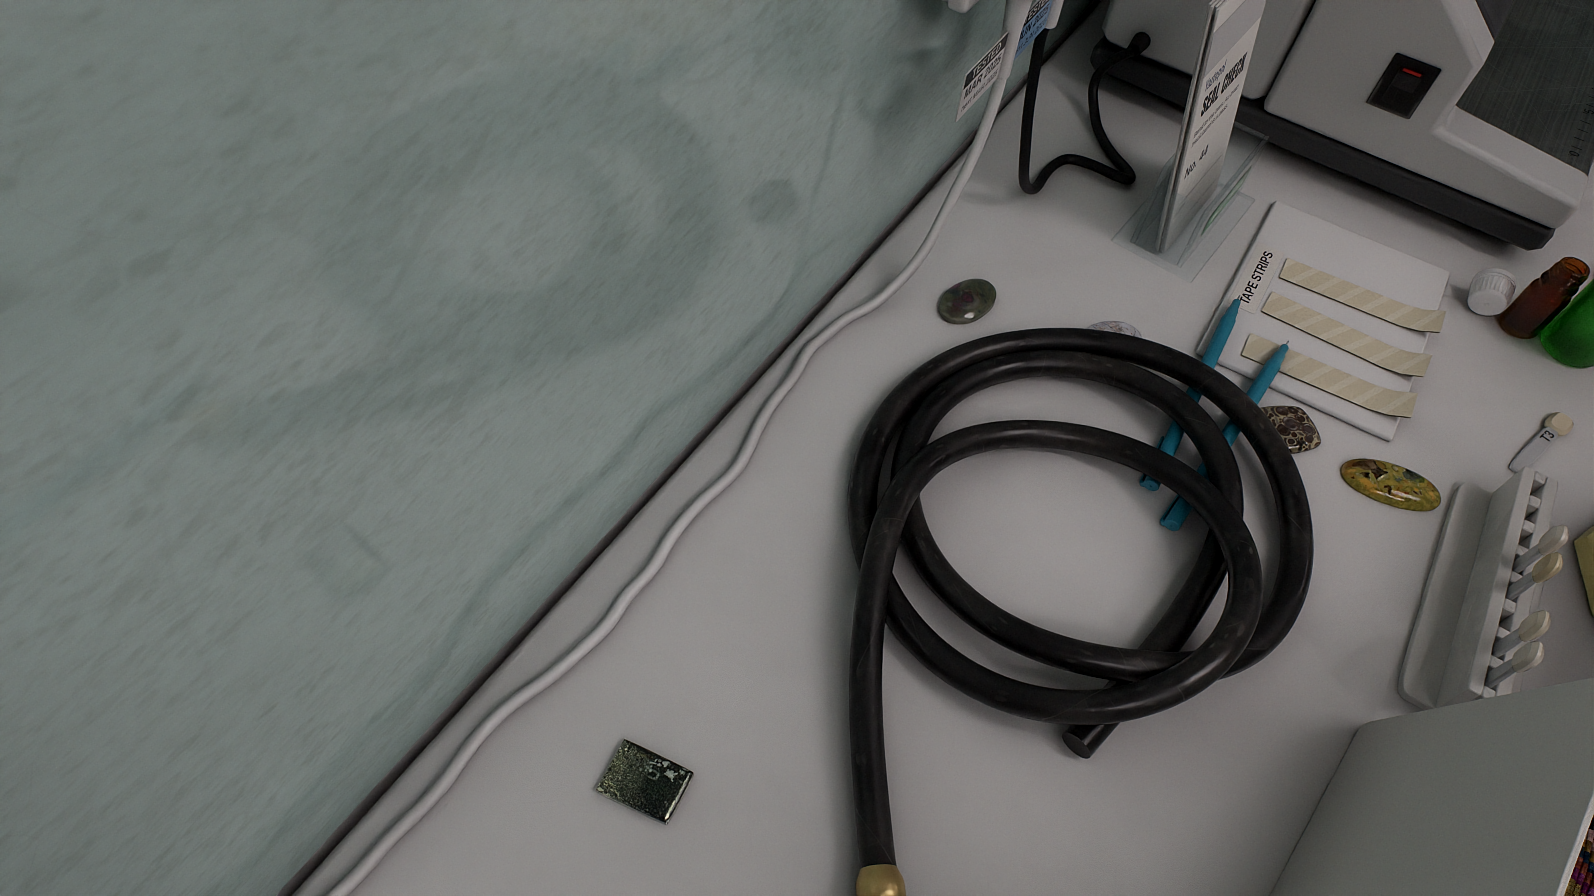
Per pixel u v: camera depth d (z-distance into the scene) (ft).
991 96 1.694
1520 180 1.930
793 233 1.633
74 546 0.765
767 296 1.672
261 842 1.195
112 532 0.788
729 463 1.690
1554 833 1.043
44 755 0.843
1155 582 1.604
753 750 1.424
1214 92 1.804
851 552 1.608
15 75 0.573
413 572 1.181
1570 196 1.909
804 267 1.748
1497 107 2.076
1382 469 1.719
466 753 1.383
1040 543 1.633
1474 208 2.012
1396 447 1.776
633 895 1.312
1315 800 1.423
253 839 1.177
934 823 1.380
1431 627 1.564
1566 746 1.122
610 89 1.041
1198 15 2.060
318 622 1.073
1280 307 1.927
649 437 1.555
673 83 1.132
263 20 0.683
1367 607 1.597
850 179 1.725
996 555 1.617
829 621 1.539
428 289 0.958
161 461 0.794
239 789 1.103
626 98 1.072
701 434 1.784
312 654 1.093
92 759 0.893
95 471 0.748
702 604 1.545
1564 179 1.930
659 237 1.276
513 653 1.491
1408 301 1.957
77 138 0.619
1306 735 1.475
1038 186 2.052
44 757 0.844
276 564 0.970
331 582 1.058
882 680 1.491
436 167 0.887
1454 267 2.035
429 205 0.903
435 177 0.892
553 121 0.990
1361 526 1.681
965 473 1.702
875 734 1.385
